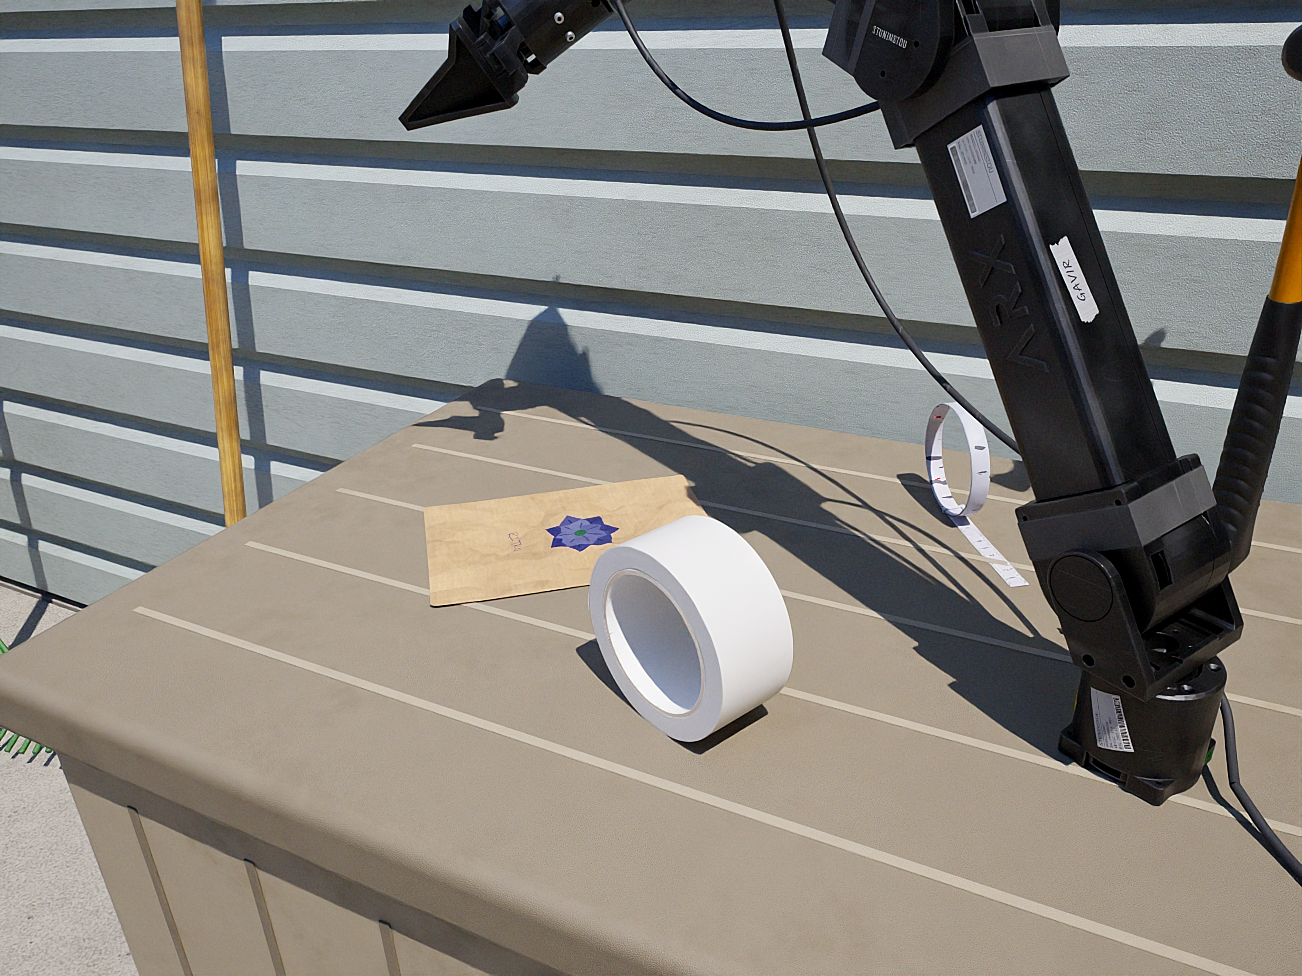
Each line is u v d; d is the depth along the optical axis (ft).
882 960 1.350
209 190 3.353
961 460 2.719
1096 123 2.414
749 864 1.503
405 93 3.264
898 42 1.501
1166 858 1.488
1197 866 1.473
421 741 1.773
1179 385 2.594
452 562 2.312
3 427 5.204
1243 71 2.245
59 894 3.842
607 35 2.902
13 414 5.112
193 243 4.078
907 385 2.899
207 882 2.054
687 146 2.901
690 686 1.806
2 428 5.212
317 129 3.484
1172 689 1.510
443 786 1.671
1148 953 1.346
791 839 1.544
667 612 1.885
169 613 2.168
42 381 4.870
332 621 2.120
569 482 2.676
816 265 2.874
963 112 1.506
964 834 1.542
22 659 2.033
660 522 2.454
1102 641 1.508
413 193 3.414
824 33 2.632
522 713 1.832
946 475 2.641
